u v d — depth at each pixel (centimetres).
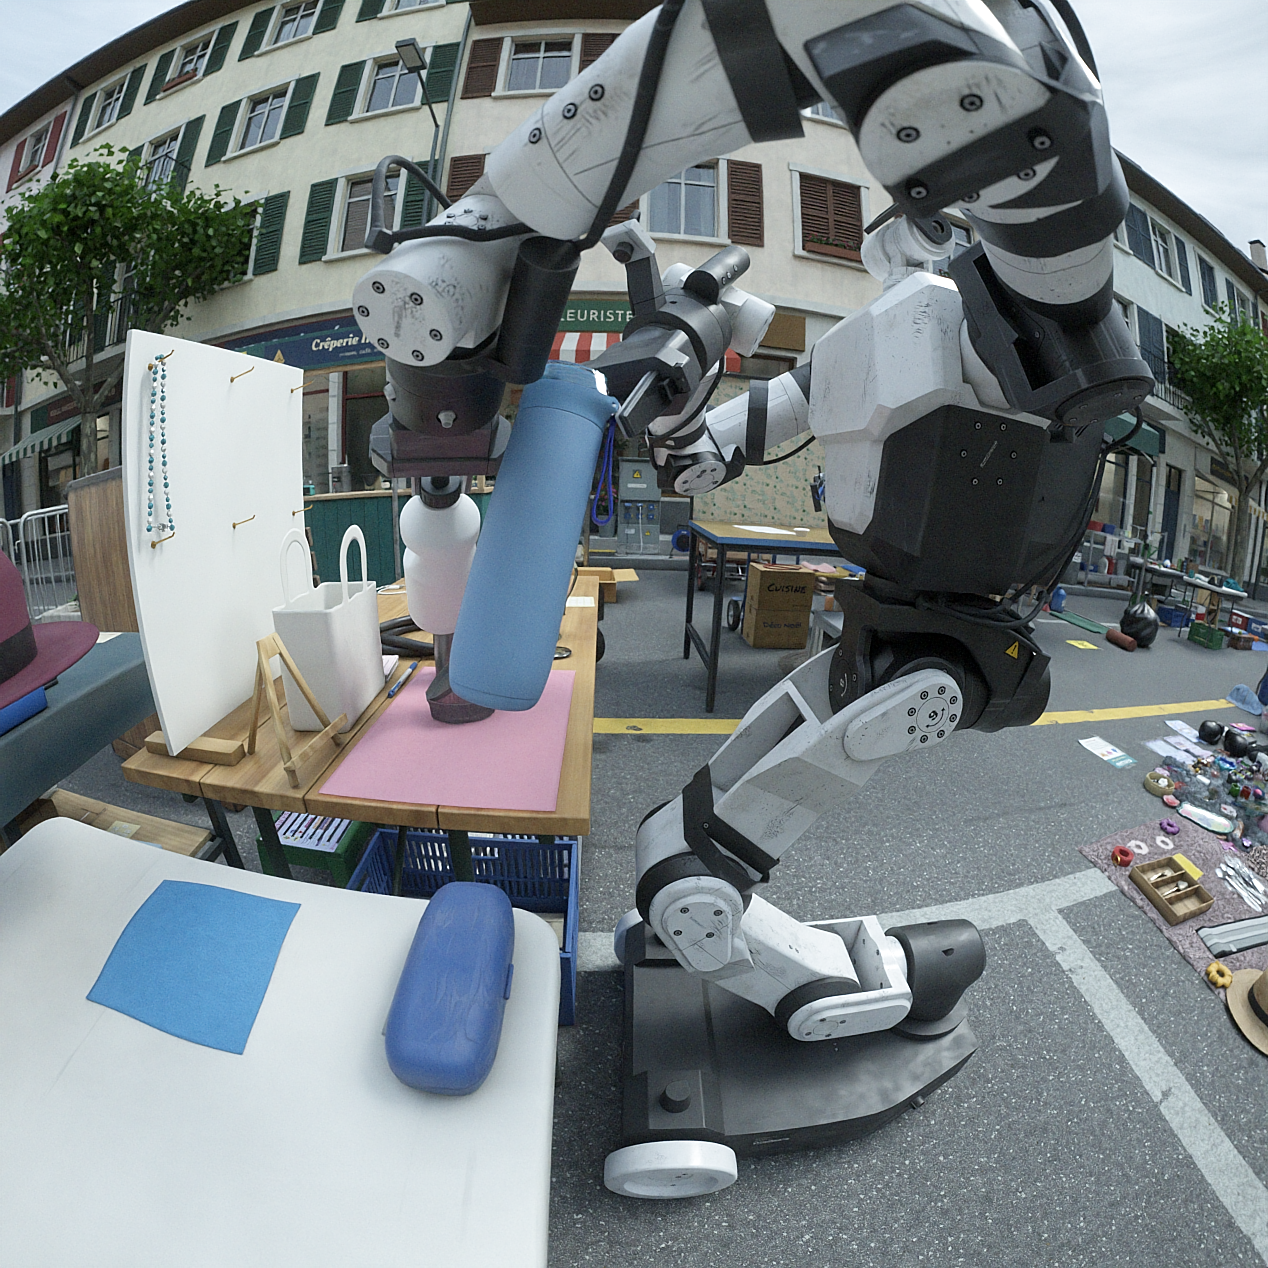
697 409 61.9
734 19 9.2
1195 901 91.8
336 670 60.0
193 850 92.3
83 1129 10.7
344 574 61.3
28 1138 8.1
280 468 70.9
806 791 56.6
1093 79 7.1
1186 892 94.4
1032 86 6.8
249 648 65.9
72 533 135.9
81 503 130.2
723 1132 56.7
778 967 67.1
